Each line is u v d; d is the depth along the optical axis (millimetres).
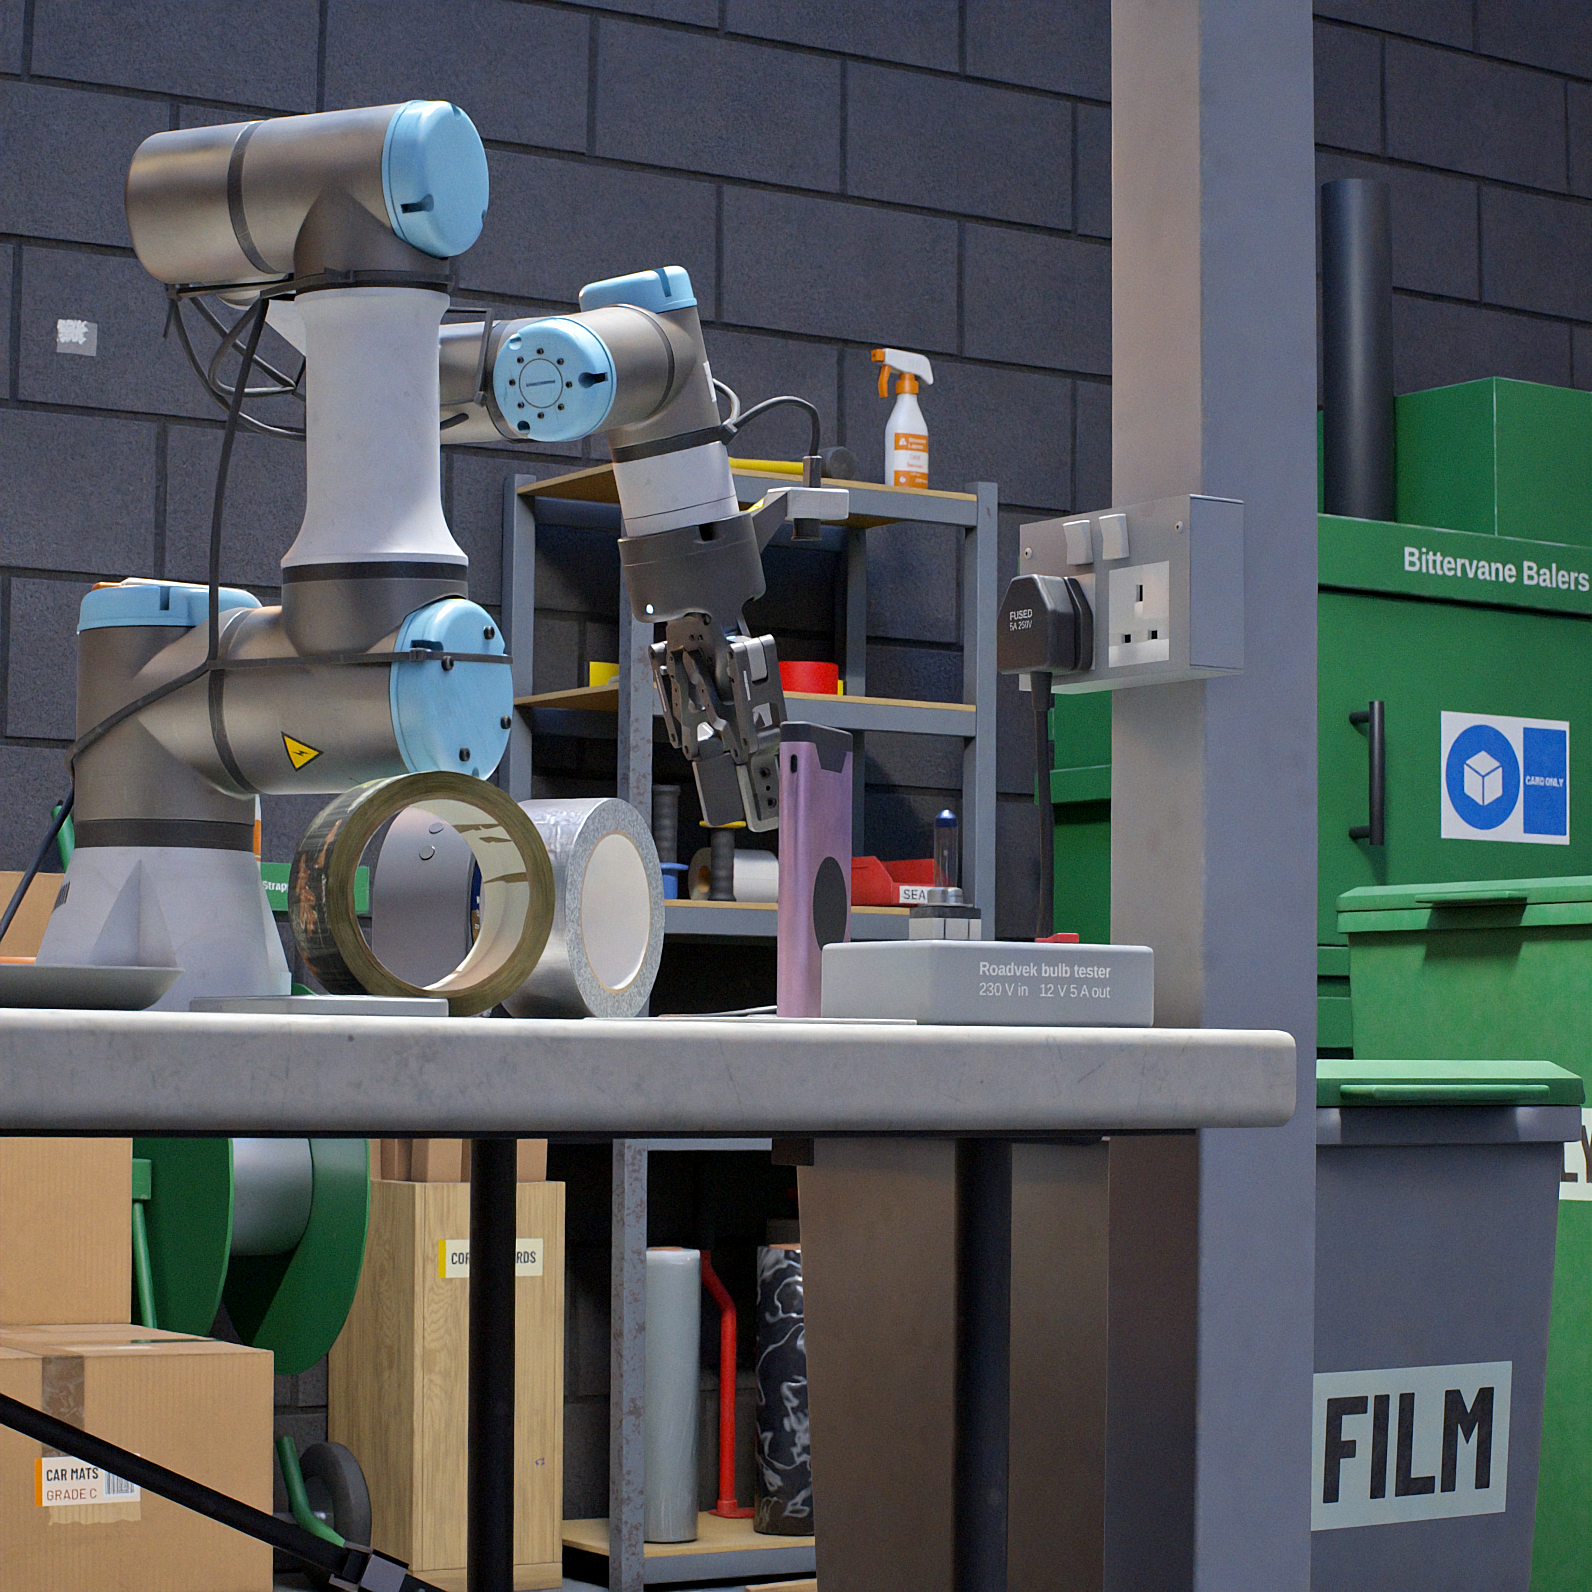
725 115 5639
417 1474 4946
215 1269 4491
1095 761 5608
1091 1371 2210
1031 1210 2261
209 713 1774
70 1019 1417
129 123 5102
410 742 1737
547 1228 5072
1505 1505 2202
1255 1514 1929
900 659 5772
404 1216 4990
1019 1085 1659
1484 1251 2191
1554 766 5486
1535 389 5628
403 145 1740
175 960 1769
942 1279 2340
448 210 1760
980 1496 1783
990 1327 1788
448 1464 4972
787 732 1820
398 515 1758
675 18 5597
